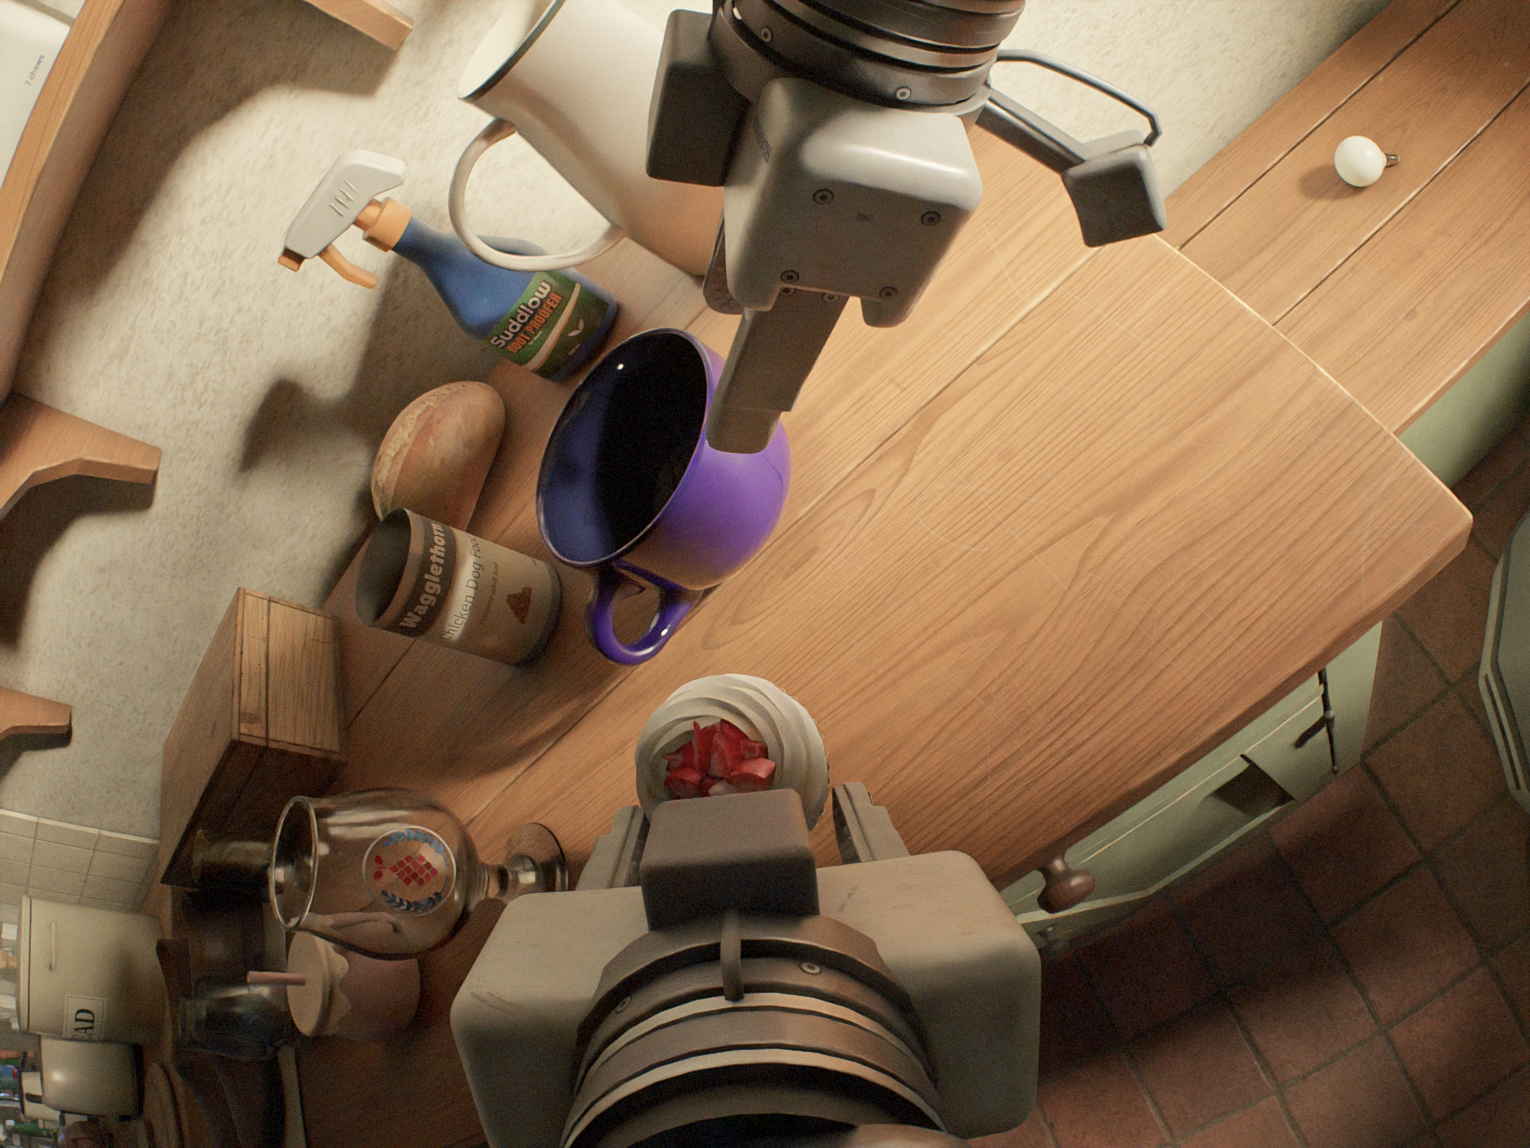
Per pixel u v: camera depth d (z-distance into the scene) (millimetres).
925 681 320
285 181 498
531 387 612
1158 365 290
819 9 139
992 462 328
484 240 487
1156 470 280
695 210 439
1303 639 231
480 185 566
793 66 152
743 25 160
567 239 630
